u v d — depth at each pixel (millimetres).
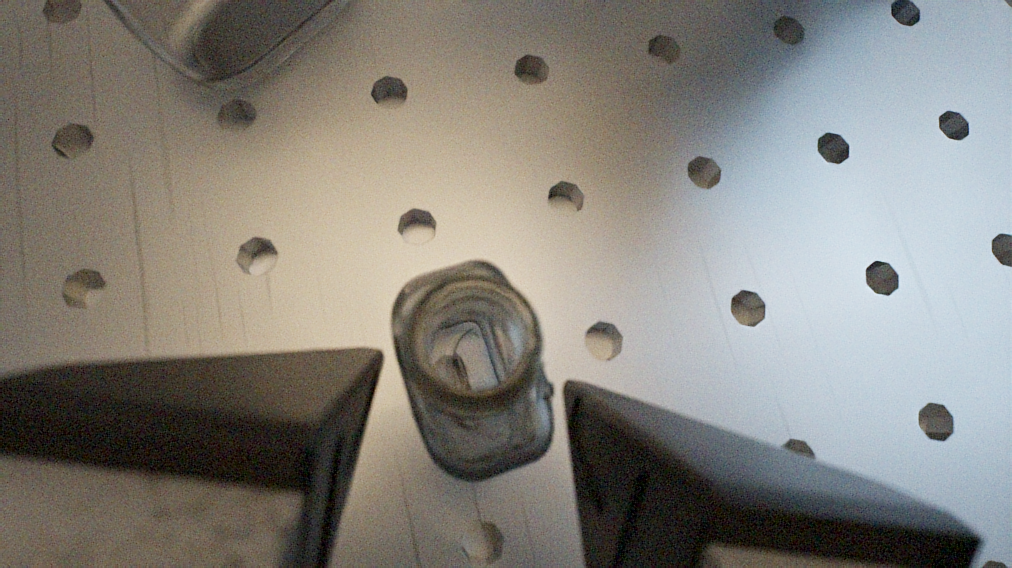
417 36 210
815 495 54
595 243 198
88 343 175
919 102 223
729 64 220
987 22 236
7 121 189
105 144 190
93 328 177
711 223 204
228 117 204
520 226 197
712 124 213
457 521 173
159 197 188
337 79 203
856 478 65
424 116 203
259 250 198
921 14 233
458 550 171
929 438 200
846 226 208
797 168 212
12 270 178
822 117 218
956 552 53
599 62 215
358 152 198
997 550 186
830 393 193
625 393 187
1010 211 216
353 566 168
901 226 210
